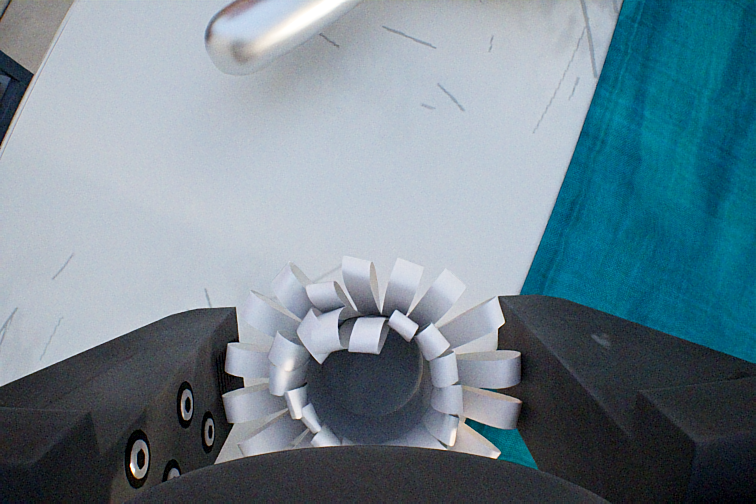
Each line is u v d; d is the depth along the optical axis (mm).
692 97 169
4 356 165
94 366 90
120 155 172
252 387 119
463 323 111
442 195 168
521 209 167
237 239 168
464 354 123
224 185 170
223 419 112
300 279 121
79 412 57
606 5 175
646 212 164
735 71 170
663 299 160
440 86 172
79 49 178
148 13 179
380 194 168
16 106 824
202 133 172
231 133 172
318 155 170
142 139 173
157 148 172
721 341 158
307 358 114
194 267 167
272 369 105
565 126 170
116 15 179
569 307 115
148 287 166
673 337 91
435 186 168
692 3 173
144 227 169
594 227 164
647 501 52
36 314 166
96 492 56
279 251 167
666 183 165
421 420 123
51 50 179
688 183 165
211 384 105
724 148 166
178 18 178
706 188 164
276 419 121
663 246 162
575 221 164
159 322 118
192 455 90
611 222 164
